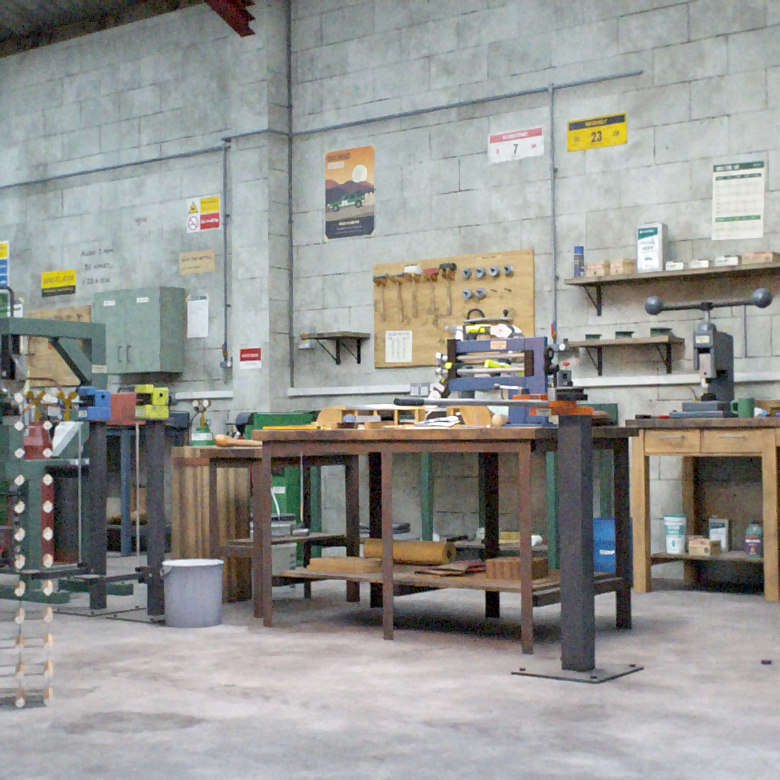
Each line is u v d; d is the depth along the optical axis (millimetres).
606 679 4654
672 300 7849
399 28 9056
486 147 8625
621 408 8031
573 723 3996
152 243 10413
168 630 5968
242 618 6332
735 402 6891
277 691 4536
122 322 10238
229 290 9925
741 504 7580
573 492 4819
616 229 8072
